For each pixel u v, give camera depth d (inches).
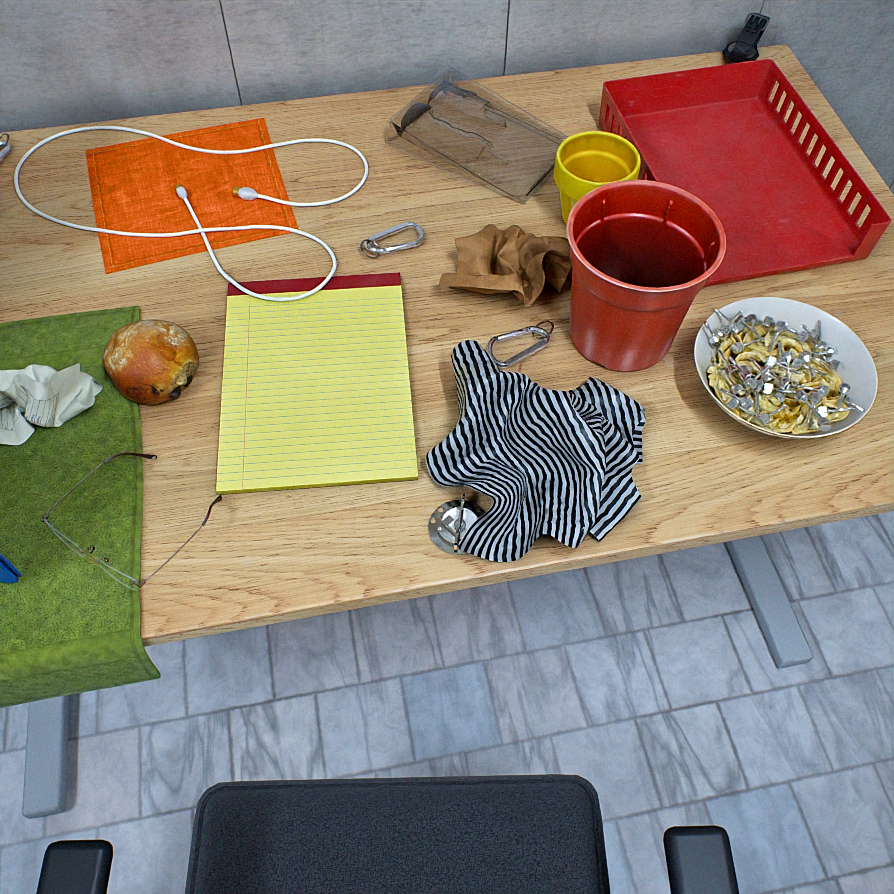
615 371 40.41
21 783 57.62
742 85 50.61
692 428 38.69
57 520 35.68
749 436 38.48
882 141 64.52
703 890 30.72
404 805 40.08
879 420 39.02
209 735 59.44
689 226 38.40
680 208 38.27
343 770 58.26
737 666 62.44
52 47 47.03
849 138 49.86
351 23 49.20
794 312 40.12
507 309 42.46
